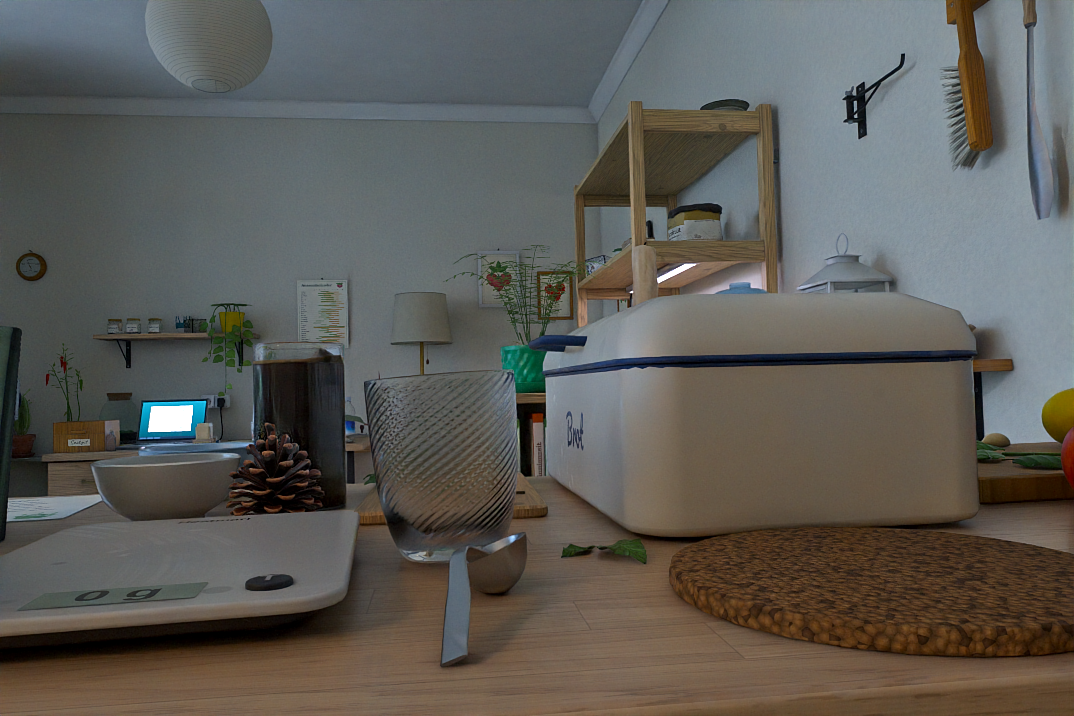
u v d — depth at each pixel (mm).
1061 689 248
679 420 455
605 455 522
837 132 1868
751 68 2365
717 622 307
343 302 4374
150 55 3713
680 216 2244
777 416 463
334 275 4388
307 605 292
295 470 554
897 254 1634
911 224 1584
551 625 309
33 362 4170
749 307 474
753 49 2347
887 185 1665
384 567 418
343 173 4417
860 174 1770
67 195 4225
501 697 238
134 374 4232
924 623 267
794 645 278
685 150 2472
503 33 3578
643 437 461
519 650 281
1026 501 576
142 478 532
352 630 309
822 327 470
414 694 243
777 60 2185
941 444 478
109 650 292
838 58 1856
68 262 4212
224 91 2804
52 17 3319
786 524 461
